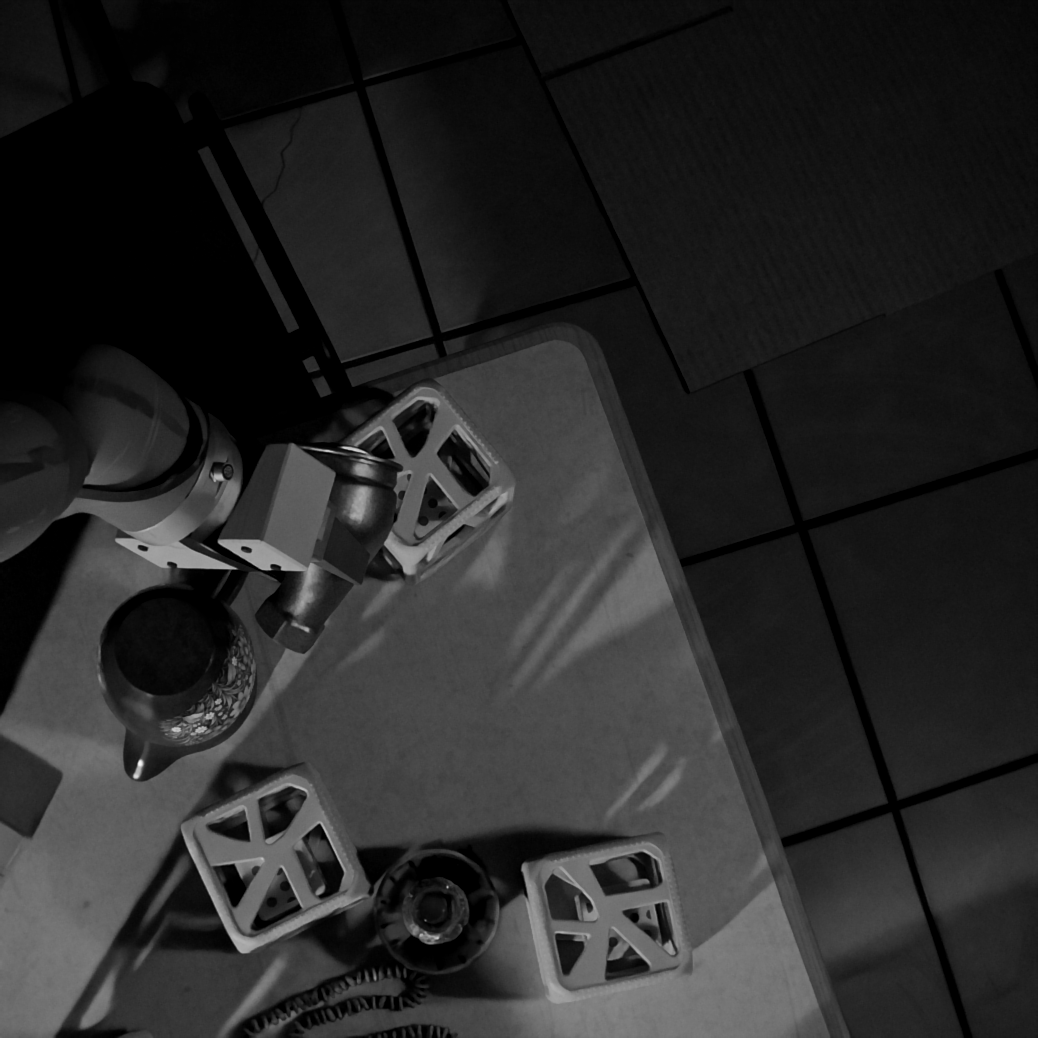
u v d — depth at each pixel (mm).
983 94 2199
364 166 2169
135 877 1267
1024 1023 1991
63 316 1661
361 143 2174
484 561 1316
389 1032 1250
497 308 2138
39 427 915
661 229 2151
